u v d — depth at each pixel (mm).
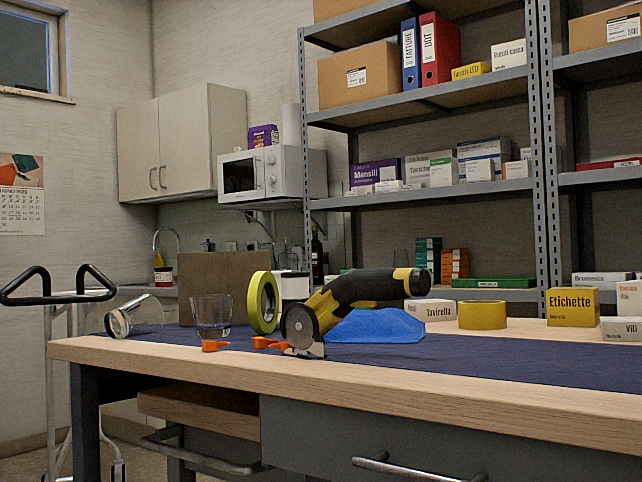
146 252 4082
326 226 3211
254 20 3557
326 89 2772
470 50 2701
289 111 3077
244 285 1362
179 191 3529
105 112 3888
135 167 3804
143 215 4076
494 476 655
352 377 763
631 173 1929
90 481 1211
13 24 6678
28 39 6800
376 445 751
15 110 3447
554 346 932
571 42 2114
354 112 2613
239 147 3234
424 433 709
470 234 2707
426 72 2463
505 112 2601
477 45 2680
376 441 751
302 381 794
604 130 2352
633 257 2290
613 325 965
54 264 3586
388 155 2977
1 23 6578
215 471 1215
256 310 1142
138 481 2890
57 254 3603
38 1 3580
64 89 3765
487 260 2657
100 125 3857
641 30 1982
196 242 3891
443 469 693
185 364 947
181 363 953
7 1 3564
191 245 3923
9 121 3419
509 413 618
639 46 1912
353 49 2780
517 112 2568
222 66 3735
